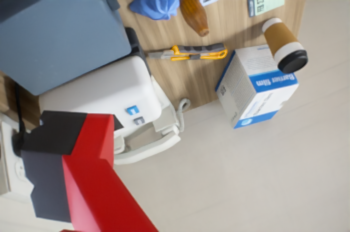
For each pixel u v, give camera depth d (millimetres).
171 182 859
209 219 807
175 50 628
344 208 748
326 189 775
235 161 848
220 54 682
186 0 361
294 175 805
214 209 814
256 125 872
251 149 851
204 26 350
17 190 447
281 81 690
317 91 872
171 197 845
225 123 890
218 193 826
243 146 858
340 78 872
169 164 877
